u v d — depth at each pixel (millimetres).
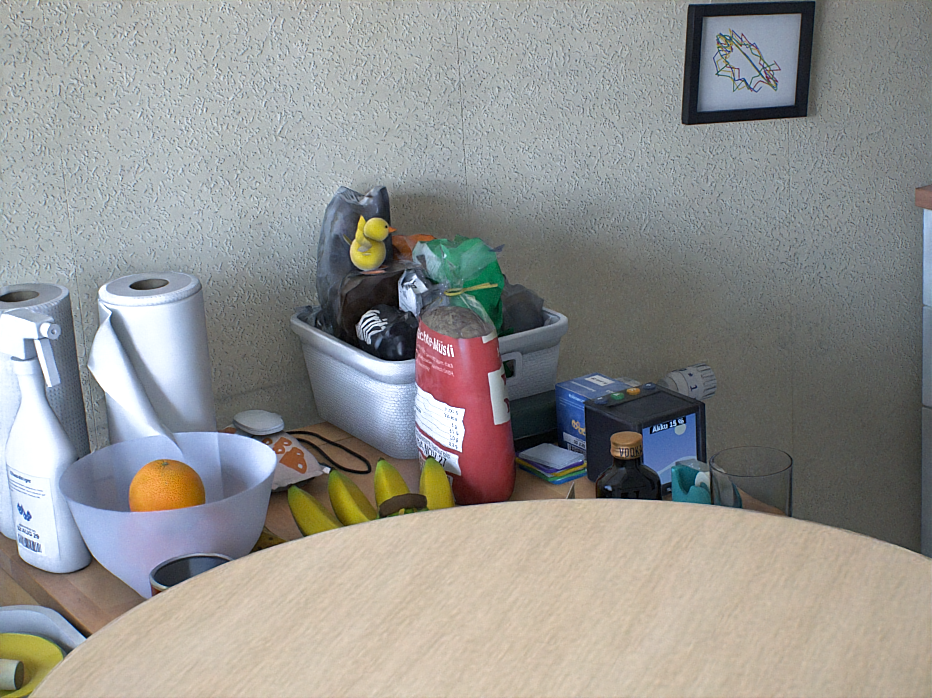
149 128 2377
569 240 2731
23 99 2289
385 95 2531
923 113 3015
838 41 2896
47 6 2278
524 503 1413
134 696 1175
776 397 2993
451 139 2596
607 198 2747
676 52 2751
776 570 1284
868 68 2938
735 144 2842
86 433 2217
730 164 2845
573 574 1297
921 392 3149
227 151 2436
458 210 2627
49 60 2294
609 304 2791
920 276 3090
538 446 2330
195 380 2184
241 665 1204
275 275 2509
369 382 2367
